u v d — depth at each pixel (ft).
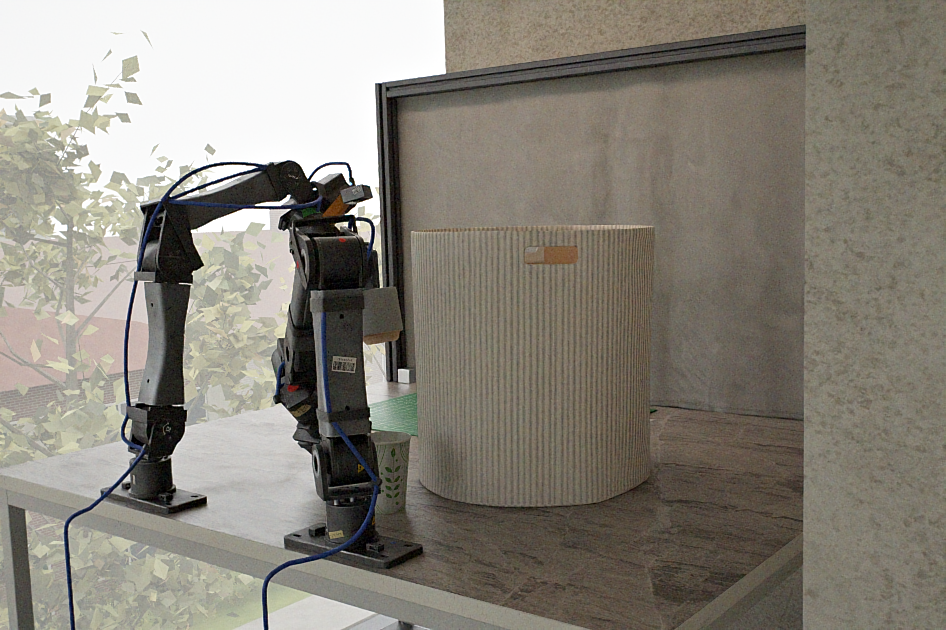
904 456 3.157
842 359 3.244
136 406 5.279
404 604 4.071
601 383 4.930
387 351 8.698
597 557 4.207
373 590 4.124
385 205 8.573
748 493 5.062
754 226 6.775
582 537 4.467
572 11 7.627
